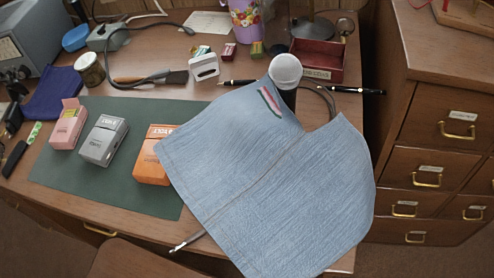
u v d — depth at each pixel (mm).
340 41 692
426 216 801
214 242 479
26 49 728
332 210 472
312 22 707
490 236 1013
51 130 687
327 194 482
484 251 986
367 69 906
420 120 494
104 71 758
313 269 429
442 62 399
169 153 544
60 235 1344
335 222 462
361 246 1134
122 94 709
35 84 824
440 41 426
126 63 778
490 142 480
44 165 623
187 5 910
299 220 468
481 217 700
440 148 543
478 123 452
